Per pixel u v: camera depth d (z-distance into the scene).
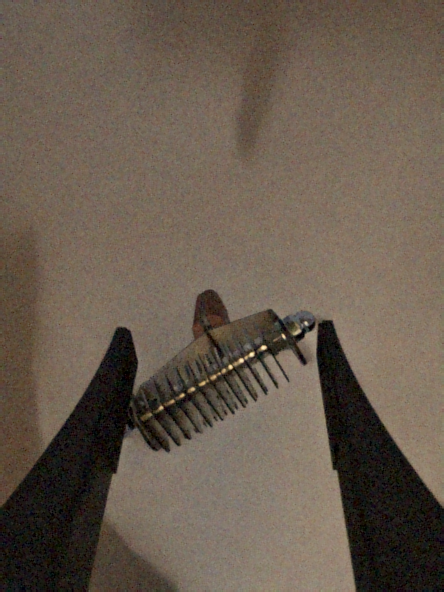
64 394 0.414
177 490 0.393
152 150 0.446
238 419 0.399
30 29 0.479
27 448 0.408
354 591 0.370
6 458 0.408
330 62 0.448
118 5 0.476
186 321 0.416
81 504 0.119
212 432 0.399
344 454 0.126
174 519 0.389
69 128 0.457
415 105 0.434
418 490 0.112
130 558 0.387
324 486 0.385
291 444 0.392
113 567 0.386
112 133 0.452
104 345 0.418
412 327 0.401
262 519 0.384
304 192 0.428
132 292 0.424
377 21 0.451
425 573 0.097
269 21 0.460
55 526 0.111
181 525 0.388
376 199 0.422
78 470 0.123
